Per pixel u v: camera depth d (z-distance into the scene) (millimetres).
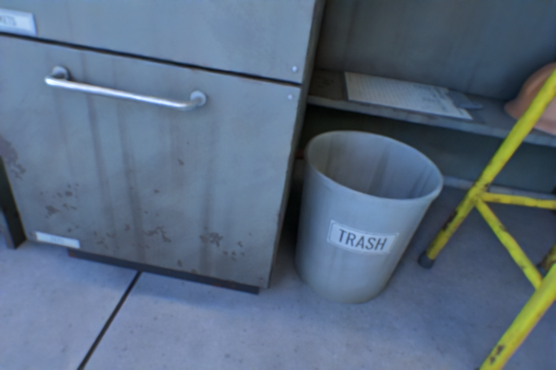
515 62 972
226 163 518
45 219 626
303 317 708
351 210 609
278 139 488
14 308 647
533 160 1123
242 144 499
